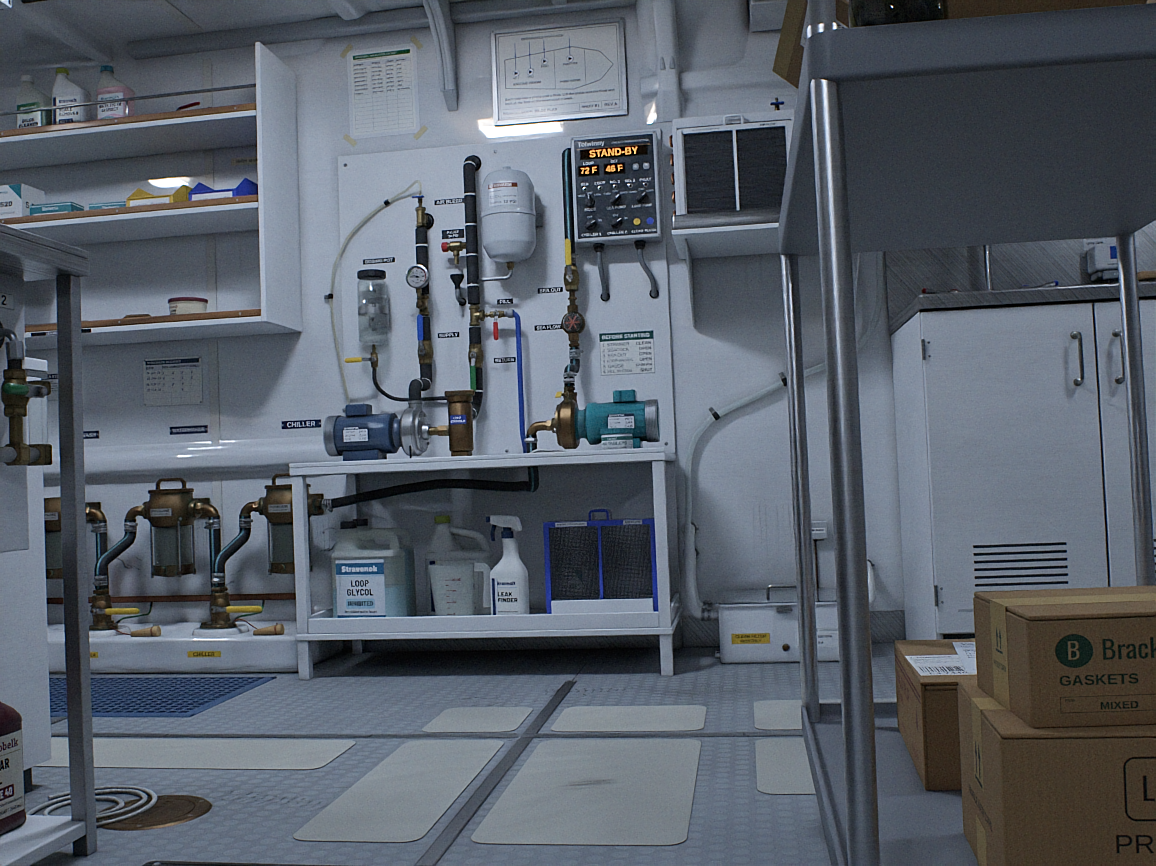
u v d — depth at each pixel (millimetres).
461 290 3323
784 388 3184
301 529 2921
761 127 2954
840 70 866
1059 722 868
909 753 1372
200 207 3184
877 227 1427
